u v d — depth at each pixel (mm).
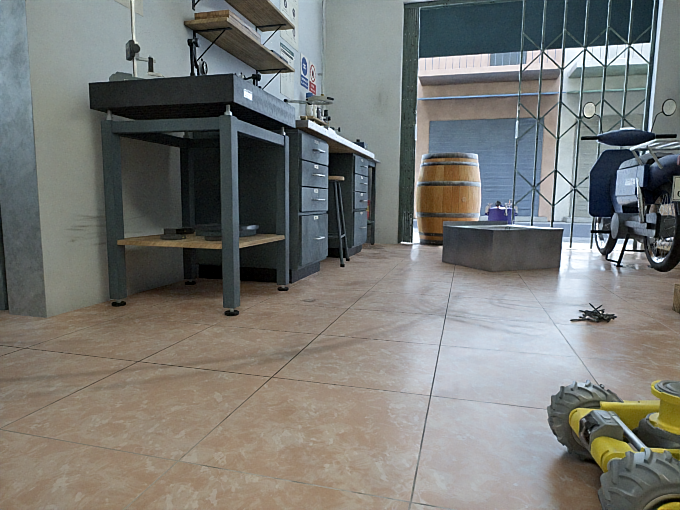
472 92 11740
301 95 4254
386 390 1107
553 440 882
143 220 2244
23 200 1704
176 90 1720
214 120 1727
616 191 3408
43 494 704
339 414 980
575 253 4218
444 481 749
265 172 2471
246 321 1722
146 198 2258
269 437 881
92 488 720
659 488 556
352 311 1898
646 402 770
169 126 1778
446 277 2785
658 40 4134
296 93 4131
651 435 700
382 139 4851
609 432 681
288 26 3293
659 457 594
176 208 2495
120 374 1189
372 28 4747
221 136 1721
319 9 4641
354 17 4781
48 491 712
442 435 896
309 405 1021
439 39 5911
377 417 968
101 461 794
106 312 1834
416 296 2214
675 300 1961
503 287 2477
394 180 4868
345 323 1710
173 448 839
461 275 2868
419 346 1448
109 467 777
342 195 3617
